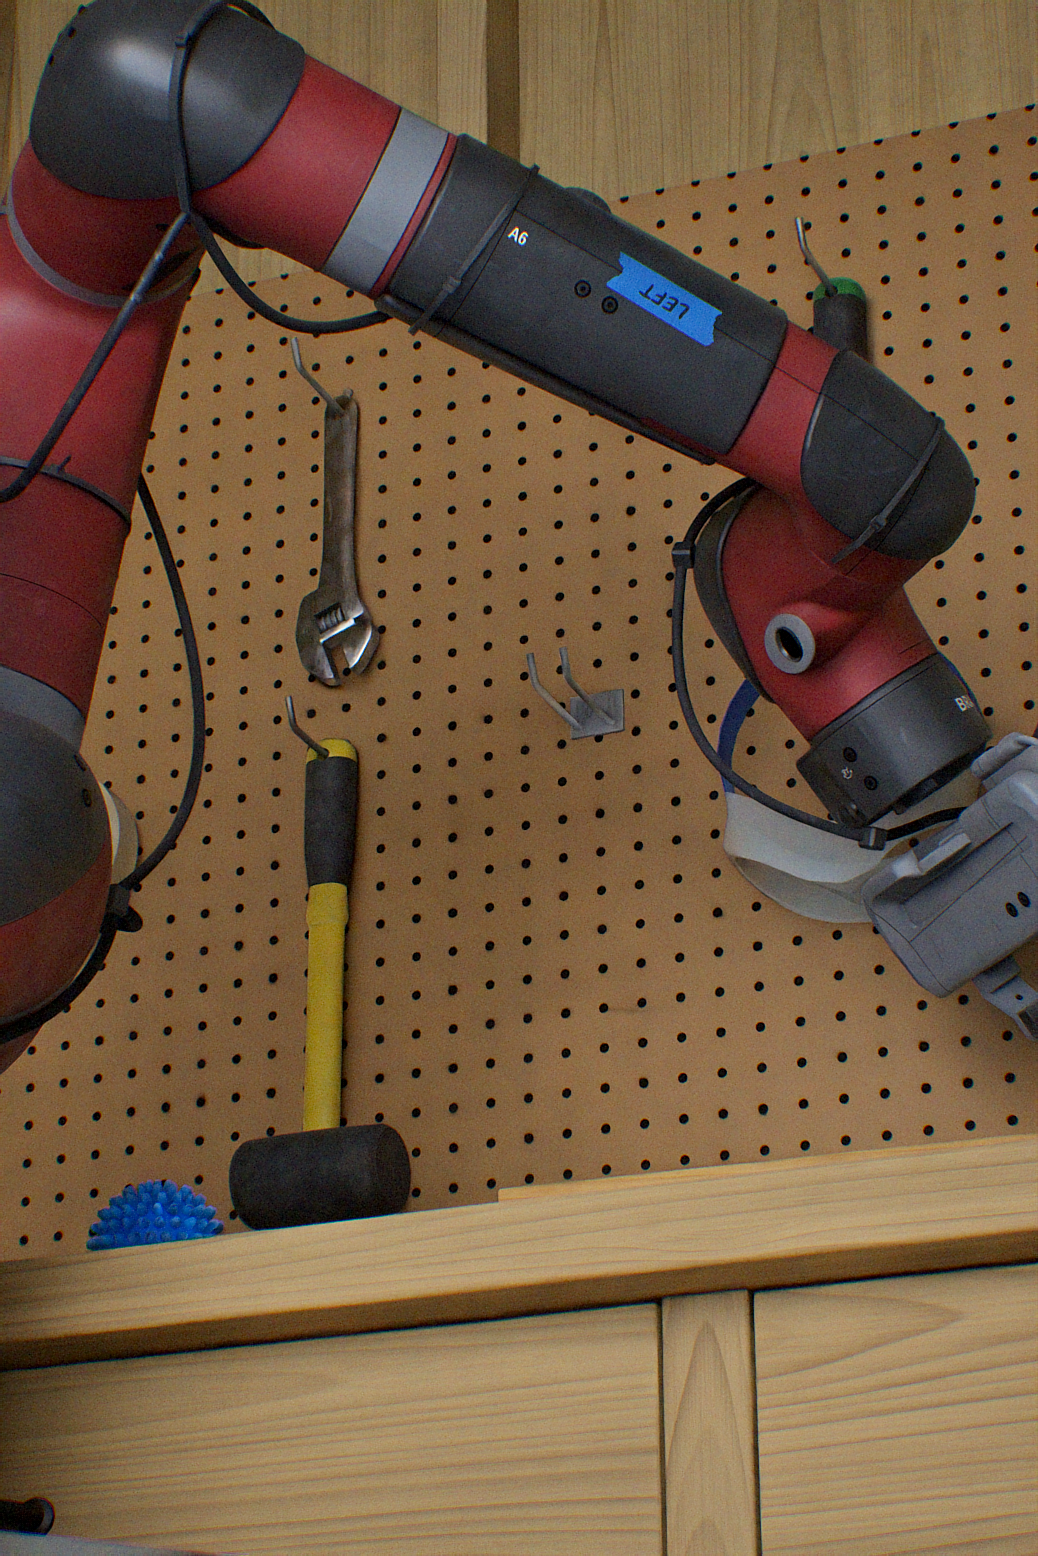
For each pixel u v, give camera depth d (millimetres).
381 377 2478
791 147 2506
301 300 2527
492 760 2344
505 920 2301
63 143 1731
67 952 1556
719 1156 2189
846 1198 1506
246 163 1709
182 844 2418
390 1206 2229
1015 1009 1939
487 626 2378
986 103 2454
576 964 2270
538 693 2267
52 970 1551
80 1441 1665
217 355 2541
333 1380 1623
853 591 1836
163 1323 1618
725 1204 1527
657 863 2271
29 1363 1690
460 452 2432
